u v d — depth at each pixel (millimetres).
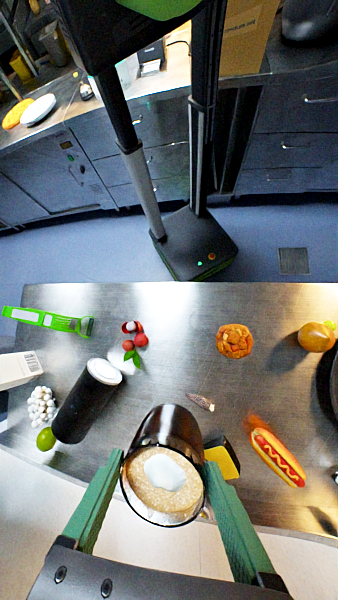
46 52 1509
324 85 509
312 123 650
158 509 134
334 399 301
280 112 637
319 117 618
